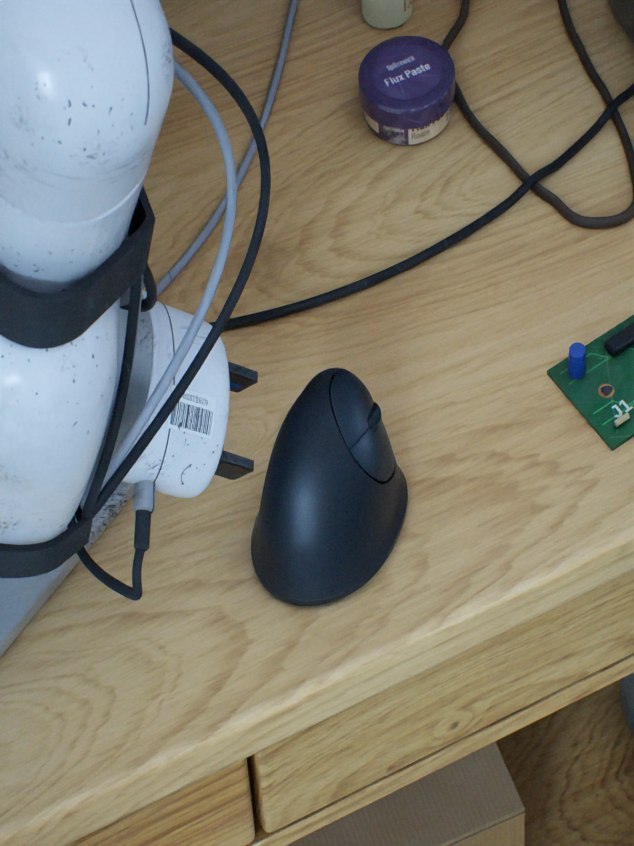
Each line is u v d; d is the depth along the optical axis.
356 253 1.265
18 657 1.104
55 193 0.807
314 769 1.178
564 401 1.182
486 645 1.185
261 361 1.218
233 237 1.281
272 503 1.096
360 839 1.549
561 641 1.212
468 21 1.386
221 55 1.384
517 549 1.122
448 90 1.308
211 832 1.170
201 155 1.327
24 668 1.100
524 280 1.241
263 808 1.180
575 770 1.789
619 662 1.250
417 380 1.200
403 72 1.319
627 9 1.347
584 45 1.363
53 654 1.104
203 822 1.162
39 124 0.779
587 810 1.764
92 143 0.784
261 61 1.377
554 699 1.241
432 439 1.173
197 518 1.151
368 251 1.265
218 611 1.112
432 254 1.254
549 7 1.388
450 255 1.258
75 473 0.916
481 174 1.298
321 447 1.090
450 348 1.213
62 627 1.114
